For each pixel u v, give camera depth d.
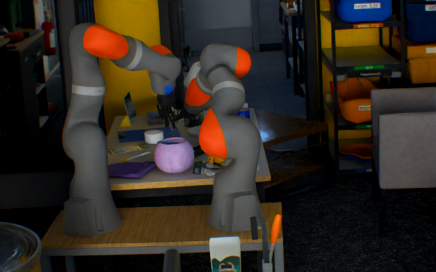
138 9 6.566
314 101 6.750
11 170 5.673
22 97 5.555
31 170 5.676
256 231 2.474
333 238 5.104
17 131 5.609
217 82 3.703
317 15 6.559
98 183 3.596
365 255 4.831
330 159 6.625
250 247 3.481
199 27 11.544
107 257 4.008
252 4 11.356
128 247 3.510
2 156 5.648
